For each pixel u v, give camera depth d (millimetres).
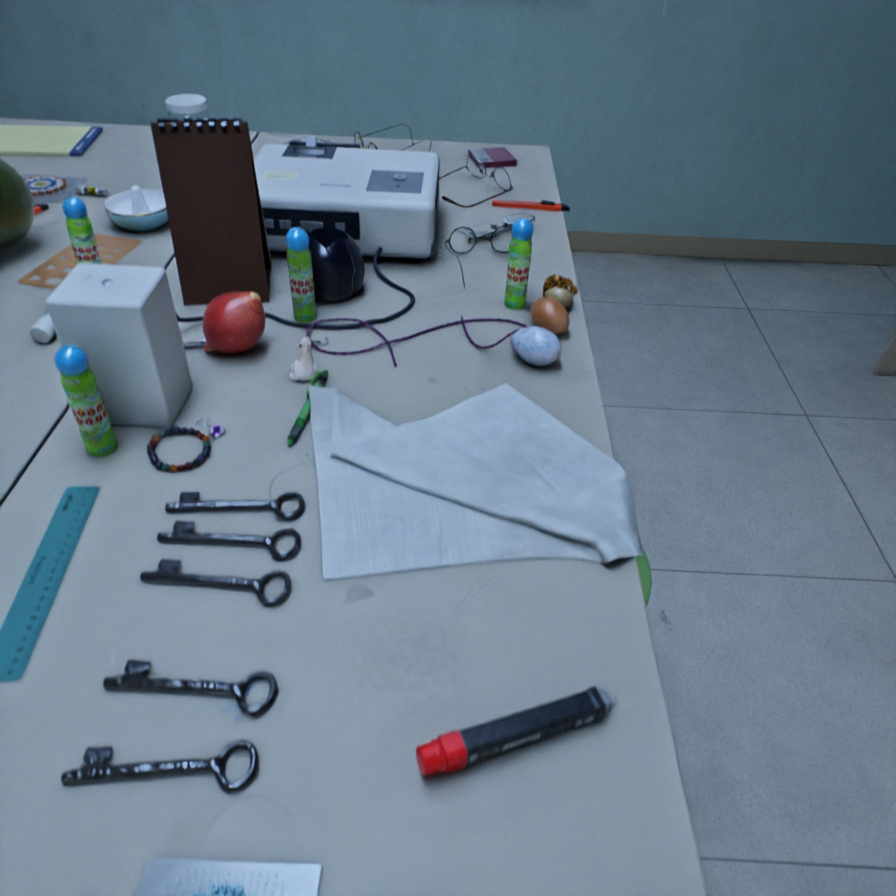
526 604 635
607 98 2490
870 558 1693
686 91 2469
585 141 2582
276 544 676
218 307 859
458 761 506
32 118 2590
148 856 473
